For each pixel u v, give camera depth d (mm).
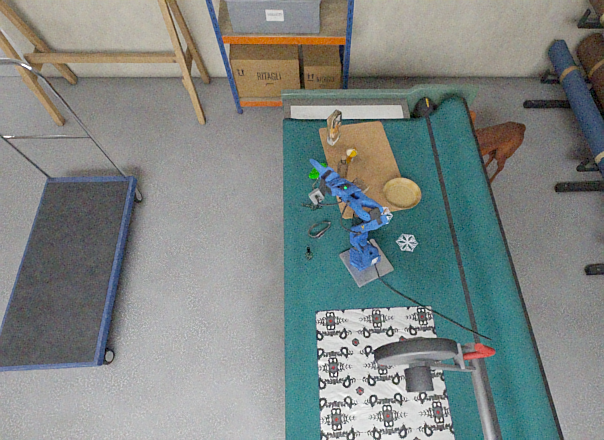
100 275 1701
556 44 2285
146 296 1848
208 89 2456
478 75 2631
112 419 1612
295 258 1005
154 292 1859
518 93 2589
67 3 2013
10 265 1879
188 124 2322
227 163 2213
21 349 1549
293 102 1255
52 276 1688
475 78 2631
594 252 2085
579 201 2227
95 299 1654
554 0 2159
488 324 917
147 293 1855
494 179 2264
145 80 2461
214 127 2323
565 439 1671
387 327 944
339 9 2024
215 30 1854
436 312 968
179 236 1995
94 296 1659
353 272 989
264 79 2191
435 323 956
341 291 979
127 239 1972
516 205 2192
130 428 1601
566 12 2232
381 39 2325
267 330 1808
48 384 1657
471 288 976
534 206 2195
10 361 1528
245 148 2266
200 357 1739
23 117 2279
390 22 2224
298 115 1231
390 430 844
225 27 1915
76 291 1665
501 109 2516
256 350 1765
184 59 1990
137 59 2087
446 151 1143
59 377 1672
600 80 2172
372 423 848
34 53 2043
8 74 2421
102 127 2278
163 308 1827
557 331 1881
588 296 1970
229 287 1890
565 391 1759
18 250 1915
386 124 1233
